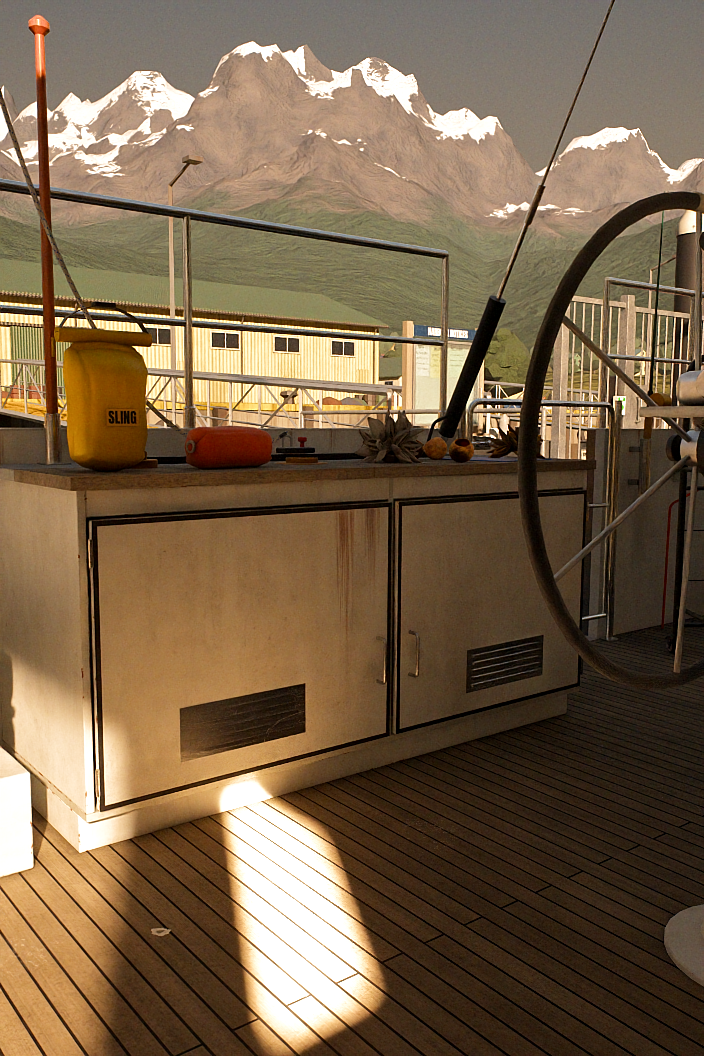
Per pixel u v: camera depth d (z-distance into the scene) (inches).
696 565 182.93
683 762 105.01
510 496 107.81
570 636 61.87
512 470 107.53
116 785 80.71
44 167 92.95
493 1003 61.16
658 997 61.89
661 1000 61.57
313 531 90.99
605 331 160.92
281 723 90.71
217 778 86.96
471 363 121.86
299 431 121.79
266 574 88.11
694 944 66.52
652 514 172.14
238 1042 57.18
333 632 93.78
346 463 102.88
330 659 93.89
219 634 85.58
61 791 84.76
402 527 98.08
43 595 84.92
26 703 91.16
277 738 90.74
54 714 84.80
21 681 91.94
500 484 107.66
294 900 74.22
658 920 71.51
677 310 387.09
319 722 93.83
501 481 107.72
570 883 77.20
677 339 387.79
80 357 79.86
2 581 94.65
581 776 100.67
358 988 62.71
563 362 271.59
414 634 99.35
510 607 109.79
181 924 70.58
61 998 61.45
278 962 65.68
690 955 65.51
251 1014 59.89
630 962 65.90
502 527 107.57
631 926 70.63
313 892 75.50
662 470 172.70
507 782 98.88
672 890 76.13
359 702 96.83
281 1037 57.67
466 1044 57.11
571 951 67.24
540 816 90.35
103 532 77.66
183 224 110.72
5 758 81.39
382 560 96.83
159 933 69.30
